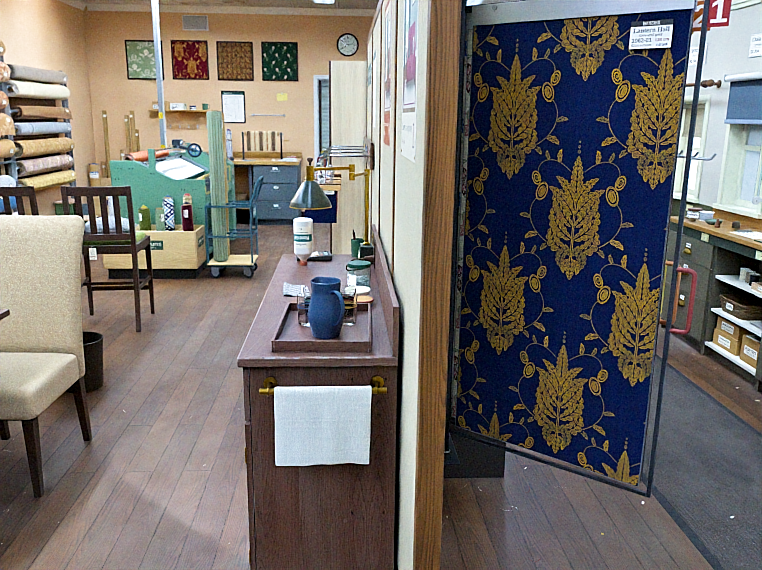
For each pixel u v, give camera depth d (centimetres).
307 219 305.5
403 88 194.3
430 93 134.0
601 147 153.4
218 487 284.9
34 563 235.5
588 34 150.6
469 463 292.9
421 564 159.8
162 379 400.1
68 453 311.8
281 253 769.8
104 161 987.5
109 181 973.7
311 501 207.8
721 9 134.8
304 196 275.8
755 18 443.7
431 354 147.3
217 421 346.2
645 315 154.4
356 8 959.9
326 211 398.2
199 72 978.7
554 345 169.5
